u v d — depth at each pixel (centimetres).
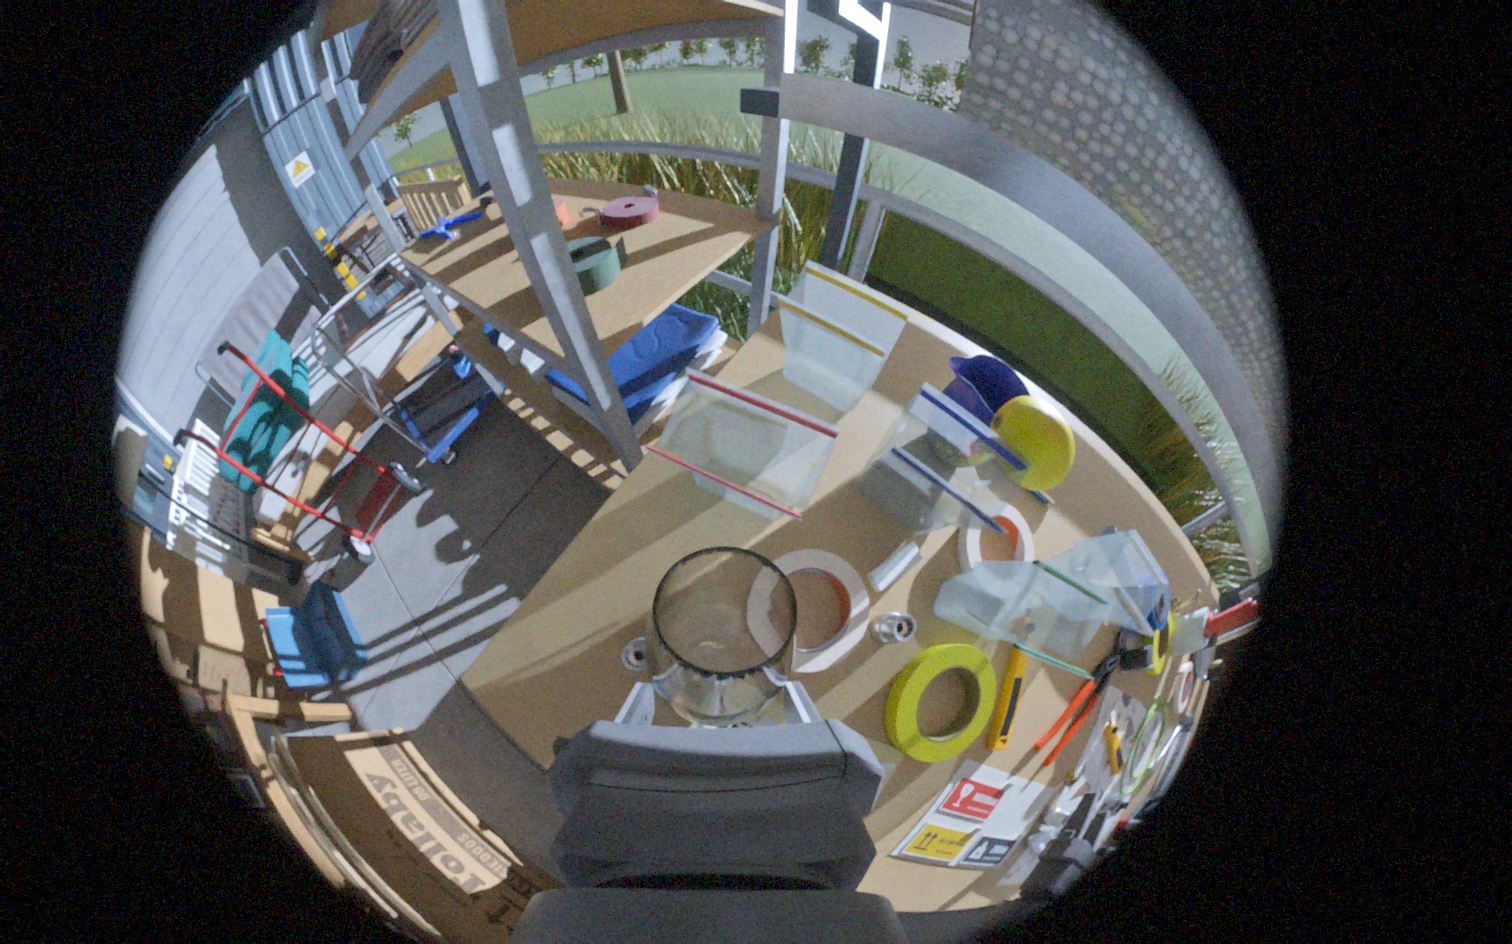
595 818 5.1
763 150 46.2
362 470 135.6
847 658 26.3
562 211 58.5
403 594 104.4
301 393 92.3
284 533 87.4
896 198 54.5
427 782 56.2
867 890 10.1
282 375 79.2
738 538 33.0
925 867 10.3
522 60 40.0
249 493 69.5
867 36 18.3
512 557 115.6
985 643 24.7
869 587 29.6
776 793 6.2
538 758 21.3
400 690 81.9
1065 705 17.3
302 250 165.1
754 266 68.5
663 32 33.5
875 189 56.0
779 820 5.1
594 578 31.2
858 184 38.4
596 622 29.0
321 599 86.3
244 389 73.8
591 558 32.3
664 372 77.2
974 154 11.1
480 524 122.2
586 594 30.4
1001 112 9.5
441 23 6.8
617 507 35.0
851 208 41.4
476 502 127.1
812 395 41.4
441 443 123.5
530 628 28.4
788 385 42.2
